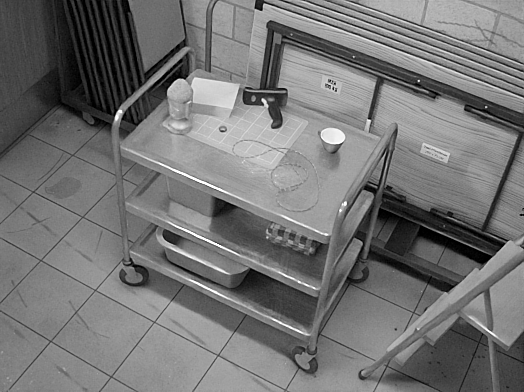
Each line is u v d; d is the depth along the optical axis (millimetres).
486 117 2825
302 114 2771
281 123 2686
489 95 2810
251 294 2874
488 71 2877
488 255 3394
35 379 2814
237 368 2912
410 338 2564
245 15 3542
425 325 2482
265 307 2835
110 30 3322
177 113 2589
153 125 2682
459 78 2836
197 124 2694
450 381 2918
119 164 2659
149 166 2572
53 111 3921
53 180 3566
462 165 3027
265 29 3149
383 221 3505
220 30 3678
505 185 2974
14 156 3666
